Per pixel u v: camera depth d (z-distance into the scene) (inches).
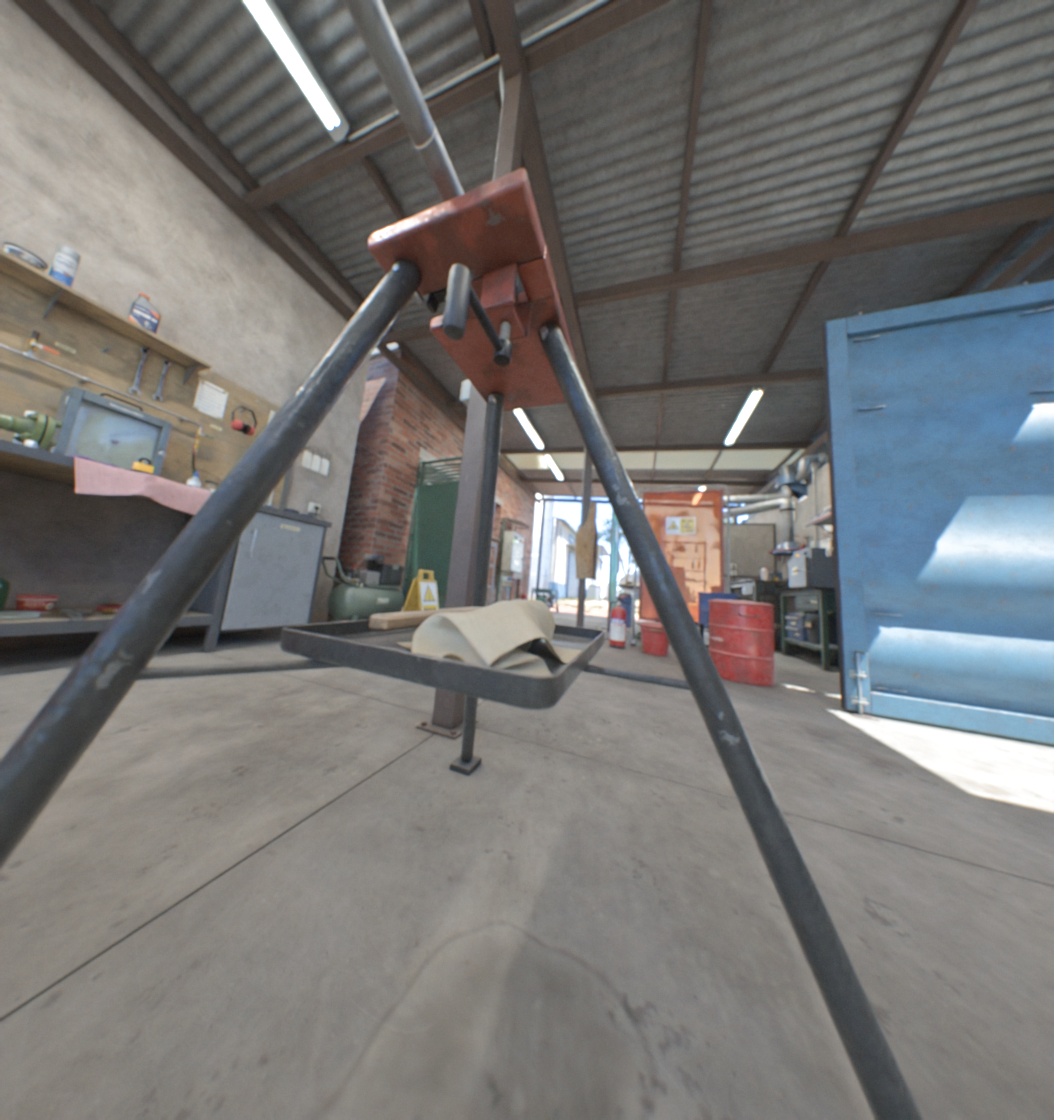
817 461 158.98
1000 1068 13.74
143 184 71.22
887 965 17.46
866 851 25.90
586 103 65.09
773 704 64.61
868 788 35.60
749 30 54.30
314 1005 13.86
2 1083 11.16
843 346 73.00
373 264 107.40
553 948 16.88
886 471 67.84
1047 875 25.00
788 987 16.04
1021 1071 13.70
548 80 62.63
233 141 79.58
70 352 62.14
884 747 47.52
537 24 56.76
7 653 55.68
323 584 114.71
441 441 179.02
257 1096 11.35
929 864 25.08
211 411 82.61
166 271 75.03
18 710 36.65
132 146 69.55
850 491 68.38
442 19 57.68
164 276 74.74
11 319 56.27
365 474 143.36
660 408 158.49
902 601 63.48
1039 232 74.38
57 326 60.68
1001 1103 12.72
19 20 56.79
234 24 61.81
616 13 50.78
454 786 29.68
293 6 58.72
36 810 8.02
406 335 129.99
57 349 60.76
